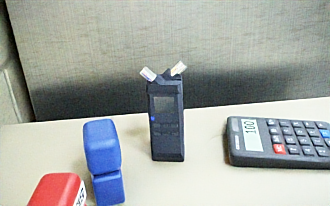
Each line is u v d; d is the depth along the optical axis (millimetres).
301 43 616
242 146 416
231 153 405
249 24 590
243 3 572
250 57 619
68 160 439
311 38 613
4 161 444
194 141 464
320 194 361
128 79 616
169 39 588
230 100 657
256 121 471
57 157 446
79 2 546
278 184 379
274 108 539
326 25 604
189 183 387
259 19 587
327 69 645
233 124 462
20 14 546
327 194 360
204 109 547
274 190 370
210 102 655
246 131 446
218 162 420
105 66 600
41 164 434
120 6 555
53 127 519
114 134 341
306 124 459
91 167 335
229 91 647
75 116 641
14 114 624
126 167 420
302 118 506
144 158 435
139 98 636
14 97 631
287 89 657
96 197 349
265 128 454
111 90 623
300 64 635
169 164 421
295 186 374
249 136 436
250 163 403
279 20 592
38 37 566
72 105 629
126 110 645
